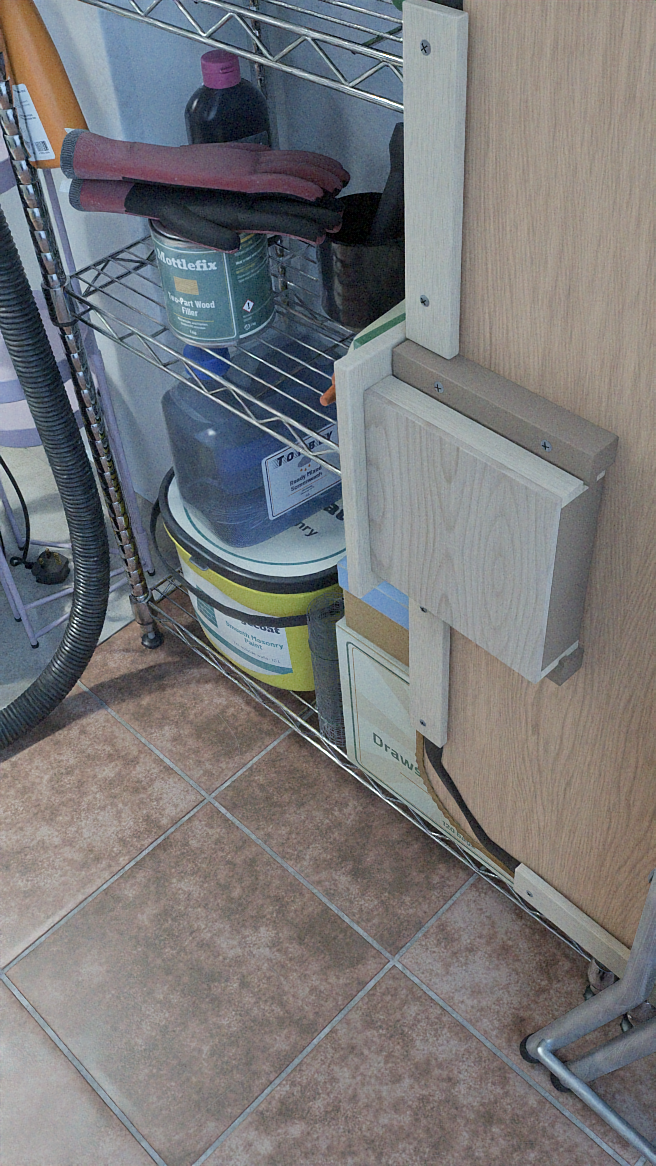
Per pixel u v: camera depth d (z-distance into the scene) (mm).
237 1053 1227
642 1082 1180
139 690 1590
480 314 710
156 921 1342
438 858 1377
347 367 739
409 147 660
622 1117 1157
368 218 1121
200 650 1635
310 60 1299
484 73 606
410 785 1276
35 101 1068
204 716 1551
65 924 1347
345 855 1388
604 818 925
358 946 1305
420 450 747
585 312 644
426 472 756
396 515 813
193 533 1335
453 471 732
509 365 716
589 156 584
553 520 683
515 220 646
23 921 1353
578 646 821
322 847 1397
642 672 783
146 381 1518
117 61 1176
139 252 1339
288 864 1385
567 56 562
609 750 866
